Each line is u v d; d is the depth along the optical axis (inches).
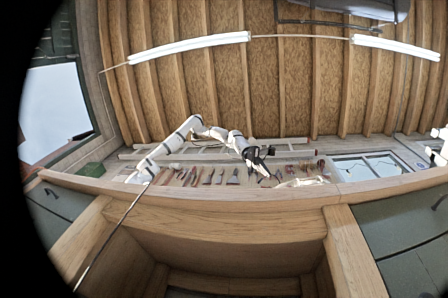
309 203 14.37
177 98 76.70
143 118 80.58
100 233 12.58
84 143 57.76
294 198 14.26
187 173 57.48
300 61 68.19
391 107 72.10
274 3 51.84
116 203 15.12
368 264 8.38
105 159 70.45
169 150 32.85
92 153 62.48
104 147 71.35
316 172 54.11
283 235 12.41
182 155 64.95
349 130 81.89
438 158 17.01
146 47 59.77
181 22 60.38
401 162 55.43
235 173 55.11
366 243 10.00
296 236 12.47
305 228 12.78
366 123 76.84
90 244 10.74
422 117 74.04
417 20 50.72
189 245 19.04
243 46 60.97
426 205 11.49
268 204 14.47
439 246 7.37
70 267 7.35
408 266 7.18
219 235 12.68
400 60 59.06
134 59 60.19
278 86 73.60
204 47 61.03
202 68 70.37
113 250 15.51
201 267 22.76
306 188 15.32
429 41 55.53
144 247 21.52
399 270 7.20
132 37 61.68
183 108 72.96
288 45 65.28
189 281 22.69
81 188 16.05
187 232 12.85
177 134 34.95
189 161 67.07
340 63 67.34
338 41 62.90
